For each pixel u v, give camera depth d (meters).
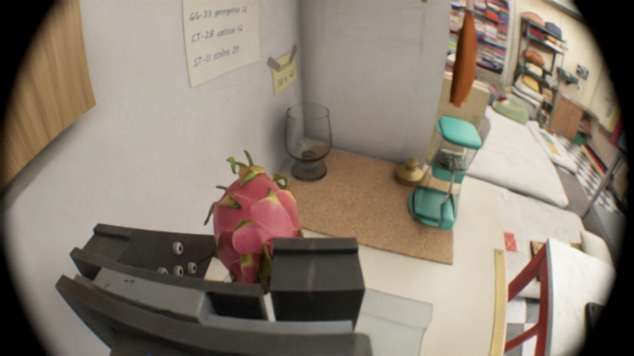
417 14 0.339
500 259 0.336
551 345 0.152
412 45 0.383
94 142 0.154
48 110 0.079
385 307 0.304
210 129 0.310
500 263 0.330
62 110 0.092
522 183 1.548
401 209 0.440
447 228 0.326
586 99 2.103
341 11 0.391
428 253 0.364
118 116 0.174
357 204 0.453
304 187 0.490
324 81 0.503
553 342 0.154
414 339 0.262
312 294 0.061
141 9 0.144
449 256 0.355
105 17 0.111
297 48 0.462
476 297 0.293
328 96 0.522
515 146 2.014
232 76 0.318
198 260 0.133
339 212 0.439
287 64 0.444
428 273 0.340
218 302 0.055
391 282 0.334
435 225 0.400
